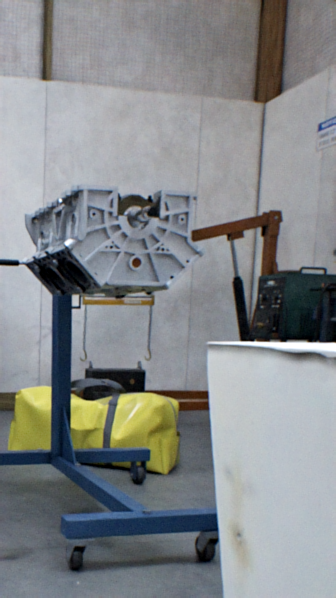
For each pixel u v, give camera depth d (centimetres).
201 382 494.3
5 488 241.5
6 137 438.5
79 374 472.3
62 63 452.7
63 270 176.5
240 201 481.5
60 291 195.9
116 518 158.3
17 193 445.1
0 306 453.0
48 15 435.7
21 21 442.6
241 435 108.6
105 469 277.3
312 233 425.3
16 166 442.5
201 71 474.5
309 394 90.2
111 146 454.9
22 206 447.0
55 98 442.1
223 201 478.6
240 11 475.6
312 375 89.5
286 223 451.7
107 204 163.7
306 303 345.0
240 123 473.3
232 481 112.6
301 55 452.5
